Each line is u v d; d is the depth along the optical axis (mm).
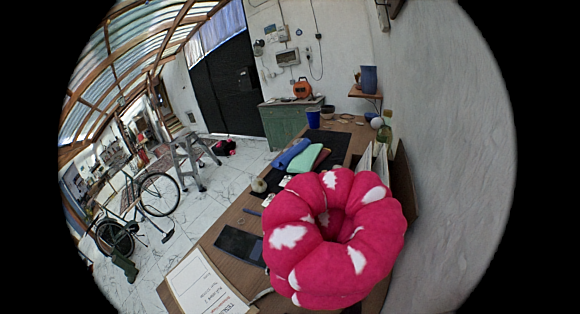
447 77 82
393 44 315
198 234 1146
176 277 176
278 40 1480
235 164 2181
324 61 1418
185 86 3177
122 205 1552
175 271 190
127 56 809
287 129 1877
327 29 1135
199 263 222
